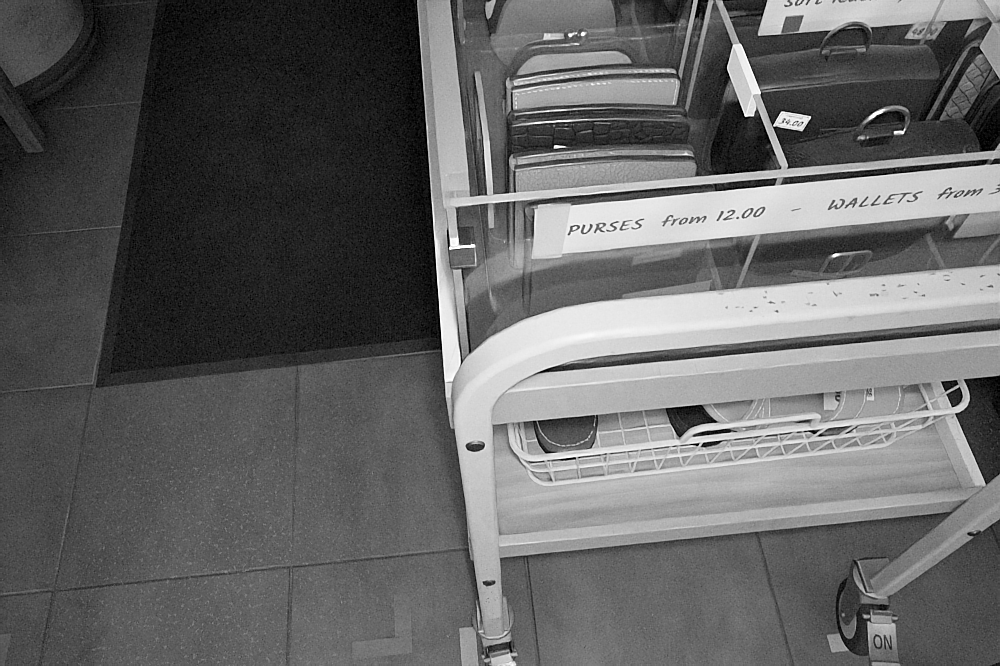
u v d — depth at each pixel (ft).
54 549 3.934
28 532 3.982
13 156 5.340
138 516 4.012
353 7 6.050
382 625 3.711
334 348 4.482
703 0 1.877
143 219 5.005
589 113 1.629
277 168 5.205
